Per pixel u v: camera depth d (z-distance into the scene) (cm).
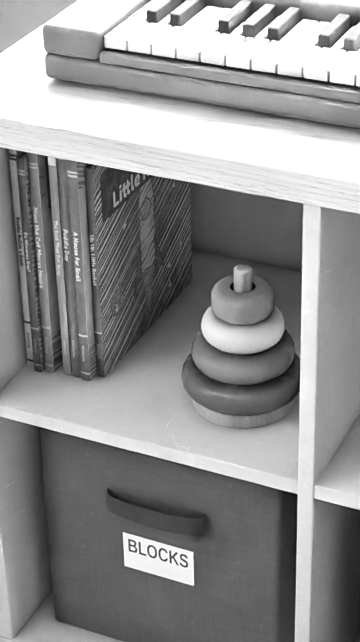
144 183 155.7
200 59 134.1
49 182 146.1
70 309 152.6
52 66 139.7
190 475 152.4
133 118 133.9
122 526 160.0
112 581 164.7
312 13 139.1
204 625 162.0
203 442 146.6
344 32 136.6
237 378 145.4
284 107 131.5
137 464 154.8
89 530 162.4
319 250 127.8
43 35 138.6
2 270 150.5
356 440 146.3
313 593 148.0
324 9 138.4
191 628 163.0
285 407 149.3
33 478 166.1
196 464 145.6
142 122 133.1
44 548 172.2
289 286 171.2
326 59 131.0
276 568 153.7
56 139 133.3
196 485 152.7
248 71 134.9
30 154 145.0
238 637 160.7
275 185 126.0
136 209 155.2
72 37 137.3
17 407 152.4
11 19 177.8
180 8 139.6
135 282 158.7
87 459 157.4
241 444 146.2
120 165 131.7
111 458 155.9
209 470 145.3
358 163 125.2
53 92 139.1
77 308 152.0
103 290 152.0
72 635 170.1
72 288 151.2
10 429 158.9
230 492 151.2
